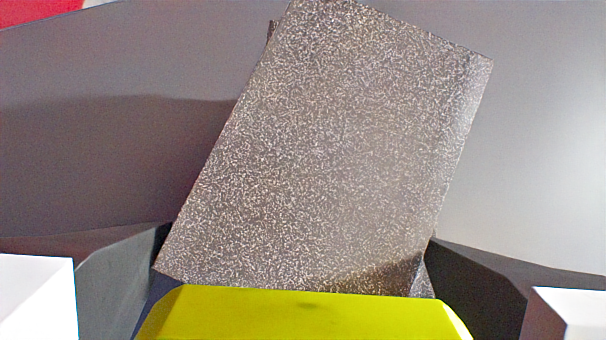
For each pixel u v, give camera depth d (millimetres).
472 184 212
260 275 118
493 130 219
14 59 213
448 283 115
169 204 201
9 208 196
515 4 237
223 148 125
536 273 90
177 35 221
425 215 124
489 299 92
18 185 199
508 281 84
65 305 74
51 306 70
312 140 128
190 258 118
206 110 213
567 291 76
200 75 217
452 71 136
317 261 120
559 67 230
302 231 121
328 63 134
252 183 124
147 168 204
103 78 213
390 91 133
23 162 202
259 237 120
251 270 118
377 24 138
